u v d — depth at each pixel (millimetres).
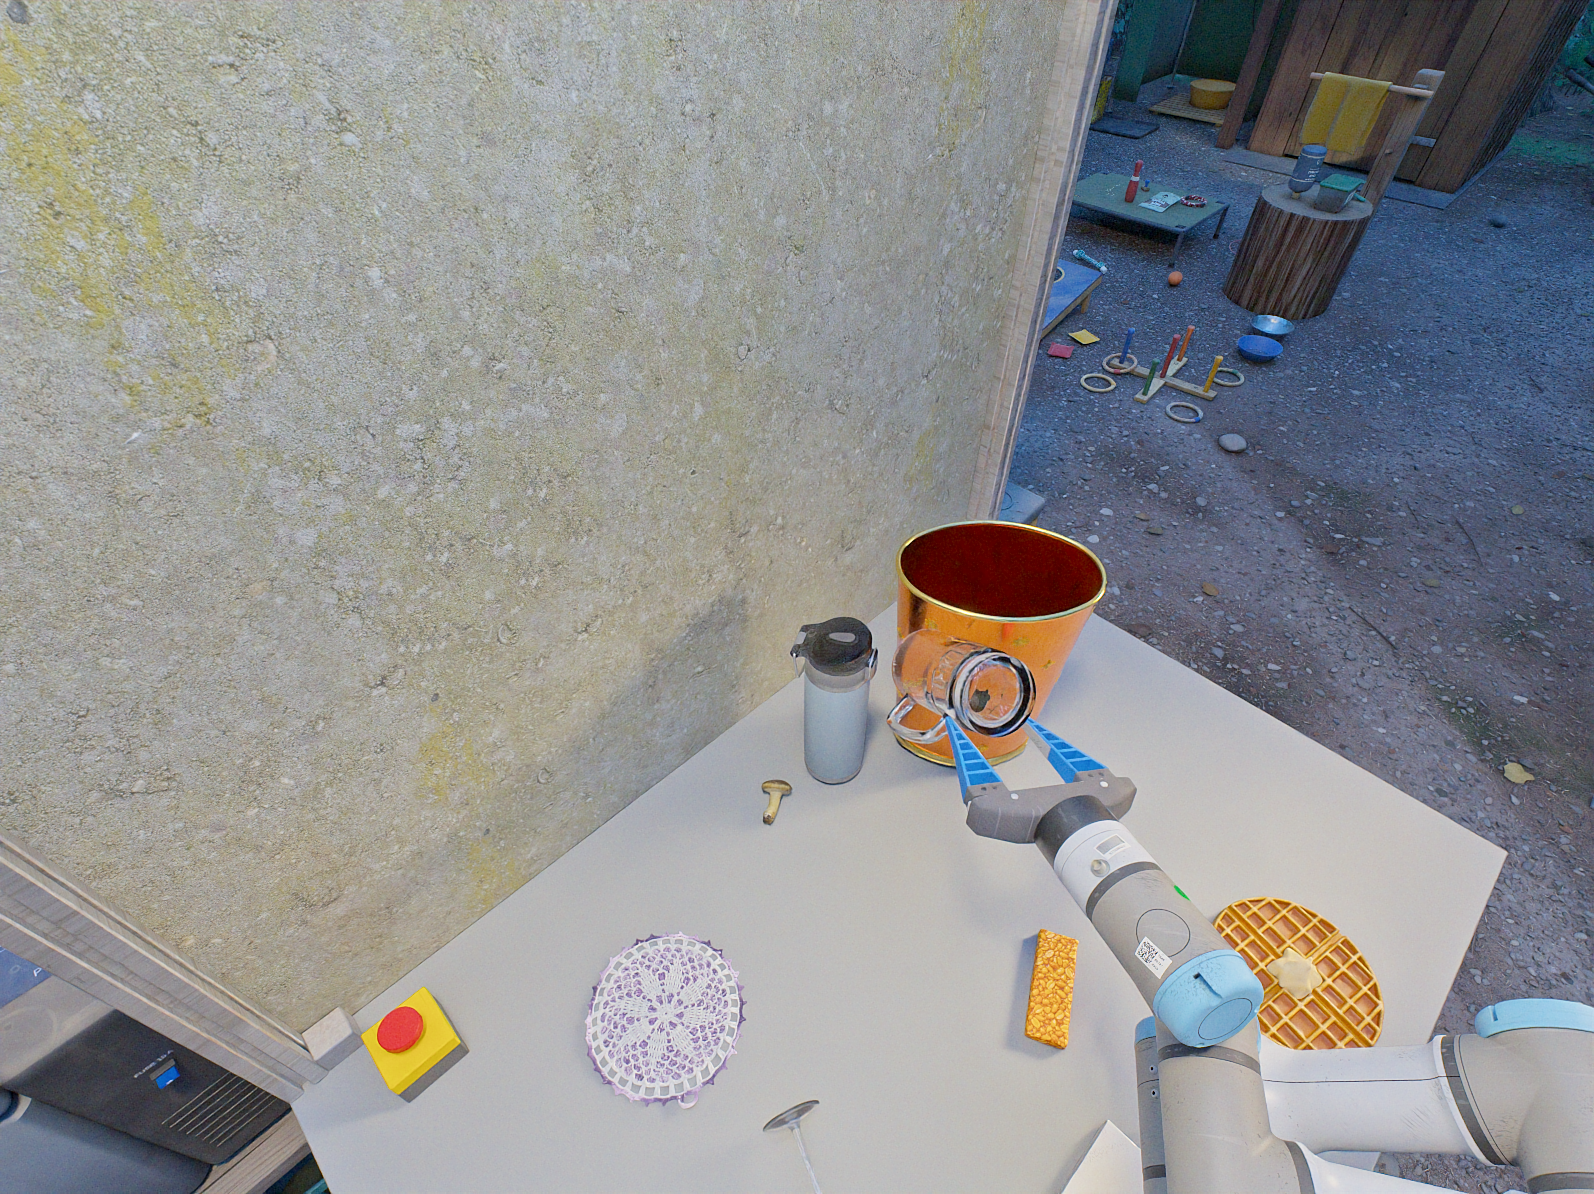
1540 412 3140
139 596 501
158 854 602
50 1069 806
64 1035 809
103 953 568
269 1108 1080
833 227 764
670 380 718
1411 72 4665
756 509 908
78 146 381
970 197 891
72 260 400
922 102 762
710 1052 835
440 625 677
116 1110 893
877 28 679
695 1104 803
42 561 456
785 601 1058
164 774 572
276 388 495
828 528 1040
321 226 467
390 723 693
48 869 535
